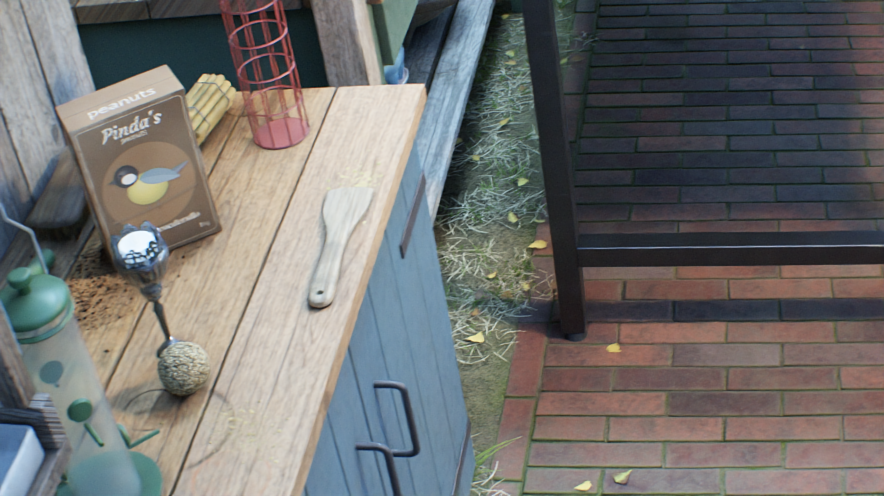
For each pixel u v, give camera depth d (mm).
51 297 1180
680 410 2456
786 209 2866
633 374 2546
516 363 2615
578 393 2529
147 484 1337
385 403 1746
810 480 2276
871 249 2397
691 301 2682
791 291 2661
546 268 2825
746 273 2724
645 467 2365
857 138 3033
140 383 1477
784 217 2847
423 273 1955
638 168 3058
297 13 2065
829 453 2319
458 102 2795
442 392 2070
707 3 3611
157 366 1496
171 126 1575
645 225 2890
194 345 1435
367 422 1669
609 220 2923
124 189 1587
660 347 2592
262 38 2102
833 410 2396
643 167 3056
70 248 1697
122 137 1553
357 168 1744
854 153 2992
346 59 1972
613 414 2475
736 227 2843
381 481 1730
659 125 3178
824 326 2570
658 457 2374
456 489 2140
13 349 969
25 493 974
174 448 1391
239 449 1378
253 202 1718
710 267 2755
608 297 2728
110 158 1559
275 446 1374
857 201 2862
